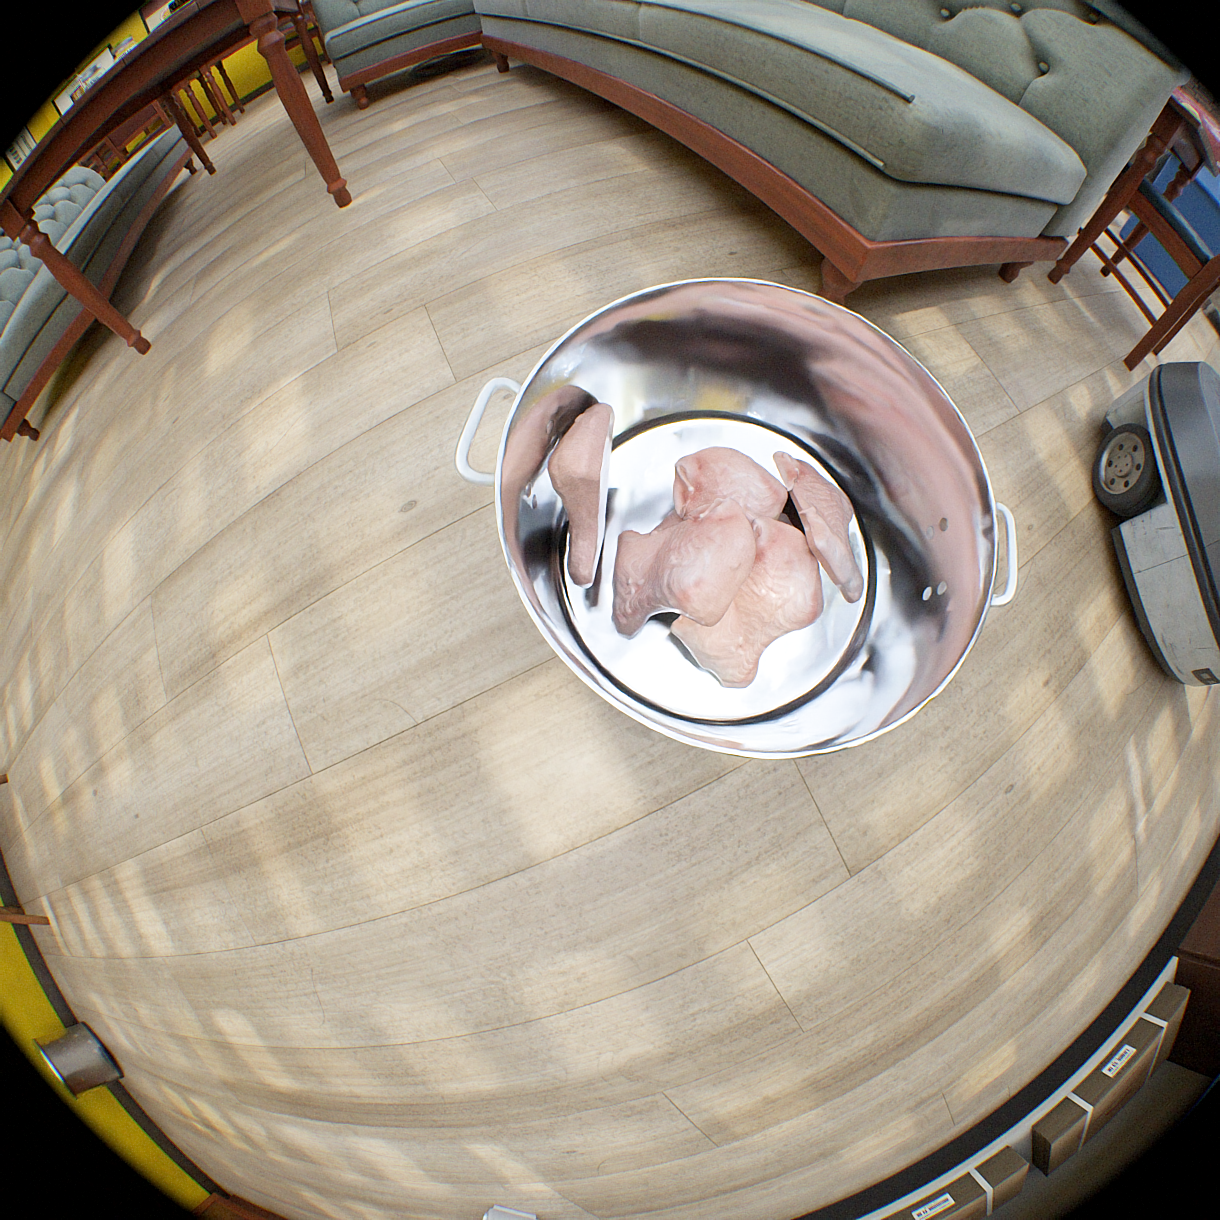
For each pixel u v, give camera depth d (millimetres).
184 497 562
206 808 458
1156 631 443
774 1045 402
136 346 617
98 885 389
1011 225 430
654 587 452
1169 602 402
